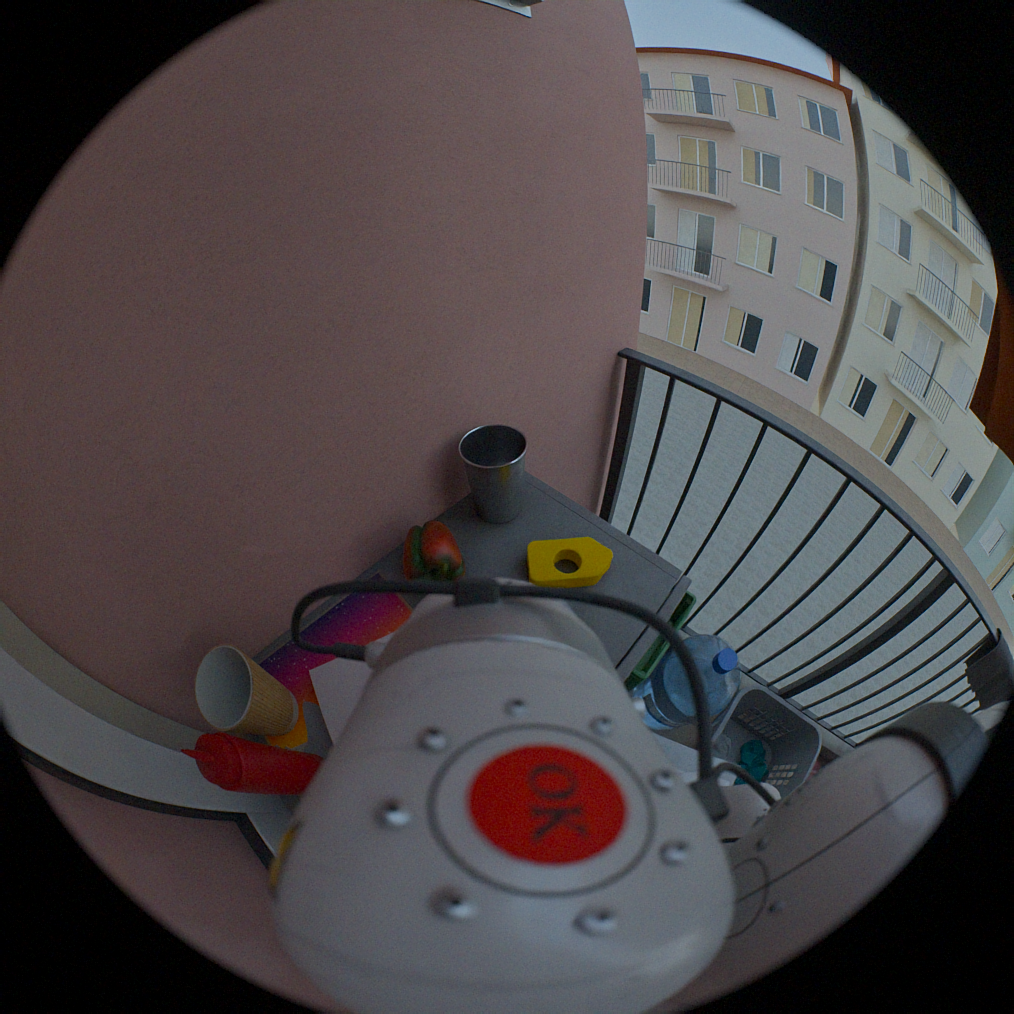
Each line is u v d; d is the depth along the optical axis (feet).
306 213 0.601
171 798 0.347
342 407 1.063
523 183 0.990
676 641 0.244
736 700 2.514
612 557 1.395
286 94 0.247
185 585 0.824
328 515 1.232
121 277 0.282
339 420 1.079
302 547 1.199
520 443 1.535
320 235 0.677
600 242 1.498
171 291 0.441
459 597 0.288
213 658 0.850
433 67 0.405
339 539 1.328
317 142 0.452
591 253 1.503
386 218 0.778
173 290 0.444
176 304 0.474
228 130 0.231
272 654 1.201
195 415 0.676
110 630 0.543
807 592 1.909
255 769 0.508
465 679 0.184
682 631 3.637
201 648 0.944
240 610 1.063
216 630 0.989
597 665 0.233
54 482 0.291
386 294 0.950
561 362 1.828
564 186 1.116
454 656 0.212
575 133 0.922
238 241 0.512
